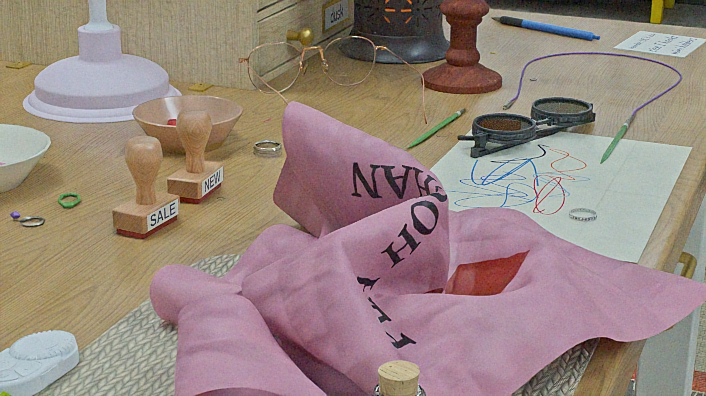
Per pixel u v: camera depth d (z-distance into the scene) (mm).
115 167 987
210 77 1202
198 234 862
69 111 1099
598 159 1011
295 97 1170
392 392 465
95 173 974
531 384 667
